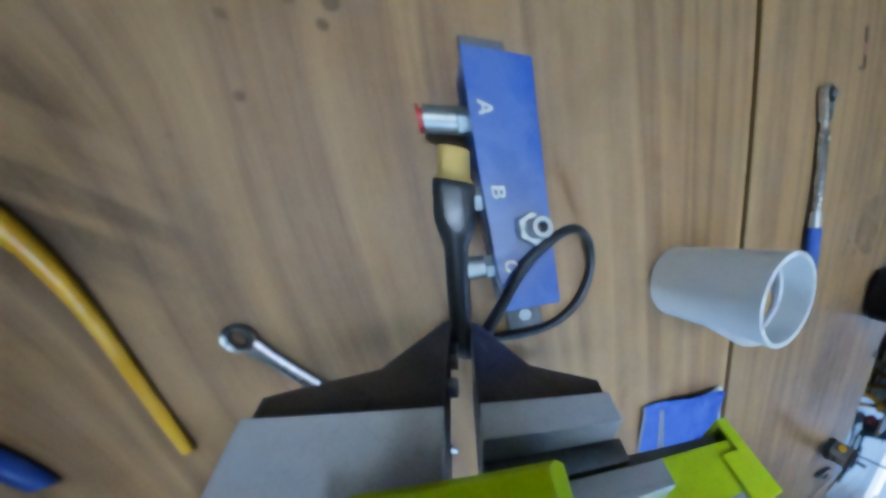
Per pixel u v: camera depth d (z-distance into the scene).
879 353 3.745
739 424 0.516
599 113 0.227
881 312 0.623
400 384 0.069
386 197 0.176
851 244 0.528
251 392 0.167
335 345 0.186
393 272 0.191
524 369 0.091
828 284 0.527
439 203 0.081
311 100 0.142
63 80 0.095
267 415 0.051
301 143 0.146
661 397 0.379
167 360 0.138
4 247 0.097
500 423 0.067
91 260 0.111
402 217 0.184
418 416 0.061
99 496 0.133
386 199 0.176
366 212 0.173
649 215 0.282
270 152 0.140
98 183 0.106
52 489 0.123
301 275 0.165
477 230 0.210
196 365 0.147
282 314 0.165
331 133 0.151
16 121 0.094
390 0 0.143
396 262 0.190
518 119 0.160
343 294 0.180
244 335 0.153
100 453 0.129
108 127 0.103
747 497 0.086
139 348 0.130
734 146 0.309
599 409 0.081
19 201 0.098
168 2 0.102
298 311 0.169
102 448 0.129
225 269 0.144
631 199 0.267
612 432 0.083
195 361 0.146
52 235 0.104
